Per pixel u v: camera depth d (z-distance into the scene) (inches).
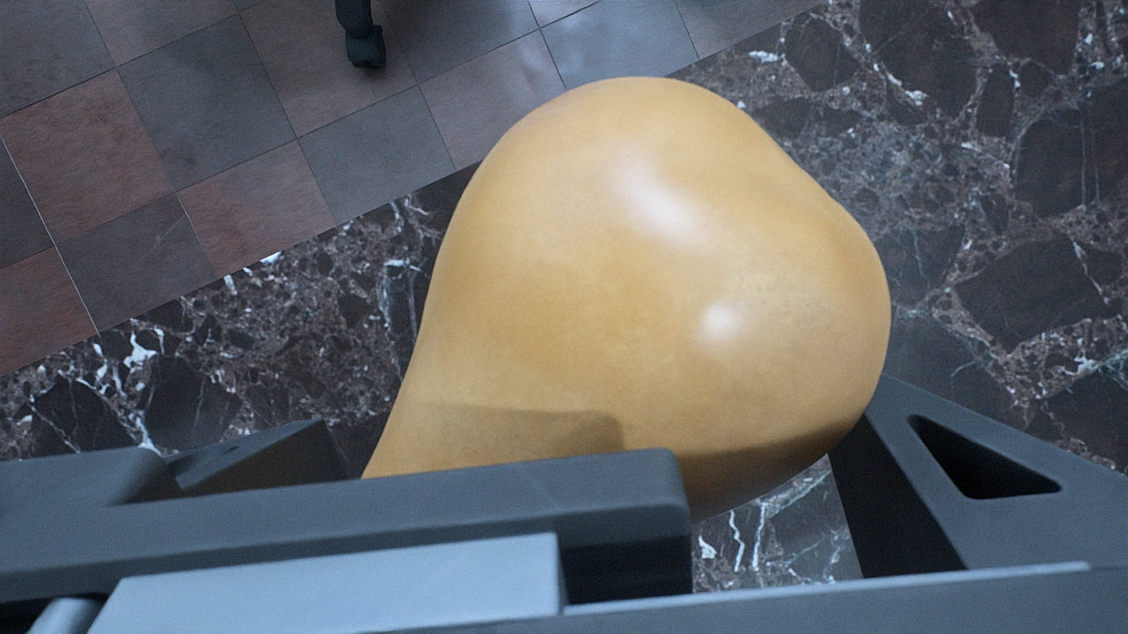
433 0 46.17
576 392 3.17
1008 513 3.32
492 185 3.49
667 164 3.16
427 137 46.70
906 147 11.41
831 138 11.40
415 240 11.52
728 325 2.97
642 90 3.49
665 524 2.40
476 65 46.41
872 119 11.38
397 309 11.58
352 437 11.72
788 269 3.03
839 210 3.59
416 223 11.50
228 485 3.51
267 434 4.37
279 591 2.35
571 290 3.11
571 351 3.13
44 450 11.74
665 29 46.25
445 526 2.38
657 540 2.44
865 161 11.42
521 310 3.24
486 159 3.79
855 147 11.41
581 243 3.11
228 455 3.83
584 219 3.13
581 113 3.43
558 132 3.39
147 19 46.29
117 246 47.19
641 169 3.15
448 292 3.65
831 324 3.13
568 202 3.18
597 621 1.99
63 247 47.20
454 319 3.57
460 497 2.48
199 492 3.26
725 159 3.27
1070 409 11.66
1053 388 11.64
